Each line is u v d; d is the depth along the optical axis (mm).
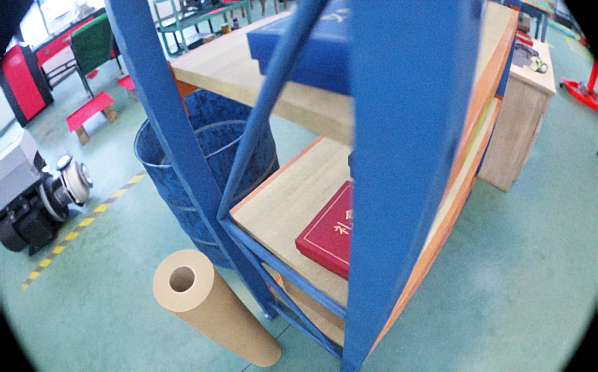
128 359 867
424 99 89
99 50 2665
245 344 608
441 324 865
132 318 1000
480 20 83
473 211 1167
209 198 516
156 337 942
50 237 1230
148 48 306
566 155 1301
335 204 541
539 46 1091
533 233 1017
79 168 1389
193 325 459
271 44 236
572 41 3409
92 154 1930
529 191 1179
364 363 824
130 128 2078
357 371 804
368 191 144
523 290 858
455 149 133
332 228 506
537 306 790
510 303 841
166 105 370
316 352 875
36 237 1160
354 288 239
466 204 1199
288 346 901
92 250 1268
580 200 1057
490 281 928
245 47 351
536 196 1148
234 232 524
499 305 851
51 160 2049
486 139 687
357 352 416
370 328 284
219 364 866
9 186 1012
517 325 770
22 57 2455
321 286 491
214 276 444
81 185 1397
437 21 67
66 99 3293
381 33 84
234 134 1200
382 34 84
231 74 293
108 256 1234
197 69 323
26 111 2931
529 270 907
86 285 1117
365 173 137
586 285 748
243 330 566
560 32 3789
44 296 1061
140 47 297
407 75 88
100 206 1493
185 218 913
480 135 699
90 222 1411
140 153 858
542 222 1041
